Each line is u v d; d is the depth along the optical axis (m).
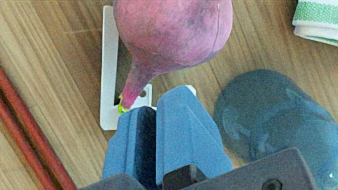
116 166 0.123
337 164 0.303
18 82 0.261
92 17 0.255
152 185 0.125
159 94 0.274
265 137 0.291
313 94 0.286
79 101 0.269
